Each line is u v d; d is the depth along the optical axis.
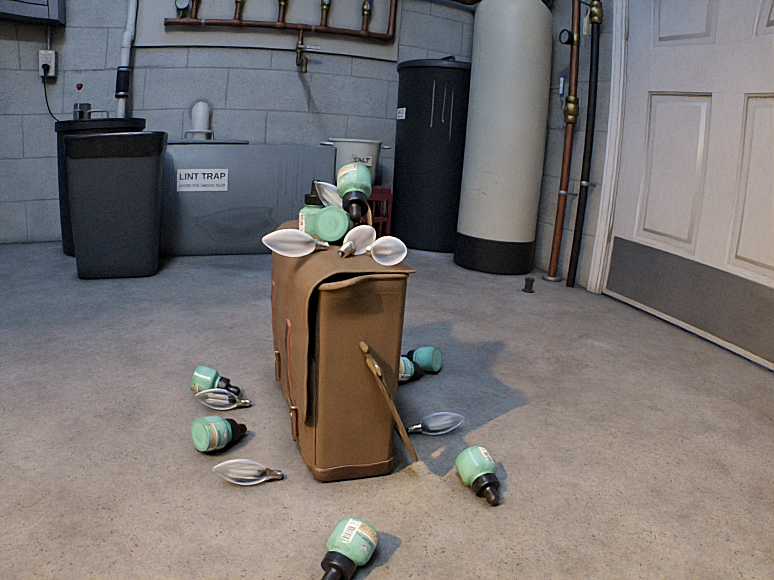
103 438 0.662
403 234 2.315
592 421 0.860
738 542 0.514
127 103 1.959
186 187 1.778
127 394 0.803
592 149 1.772
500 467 0.714
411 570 0.503
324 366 0.595
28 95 1.751
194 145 1.742
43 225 1.954
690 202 1.372
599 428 0.835
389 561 0.515
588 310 1.569
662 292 1.507
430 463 0.716
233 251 1.926
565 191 1.833
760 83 1.066
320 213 0.689
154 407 0.778
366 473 0.661
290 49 2.163
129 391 0.815
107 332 1.058
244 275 1.645
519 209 1.887
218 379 0.830
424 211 2.232
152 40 1.894
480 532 0.572
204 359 0.987
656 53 1.400
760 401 0.938
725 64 1.158
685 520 0.572
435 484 0.666
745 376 1.082
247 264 1.796
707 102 1.259
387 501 0.623
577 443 0.785
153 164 1.422
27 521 0.461
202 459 0.662
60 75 1.784
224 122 2.173
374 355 0.611
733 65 1.134
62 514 0.486
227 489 0.607
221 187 1.832
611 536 0.556
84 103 1.729
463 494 0.647
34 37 1.690
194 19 1.893
